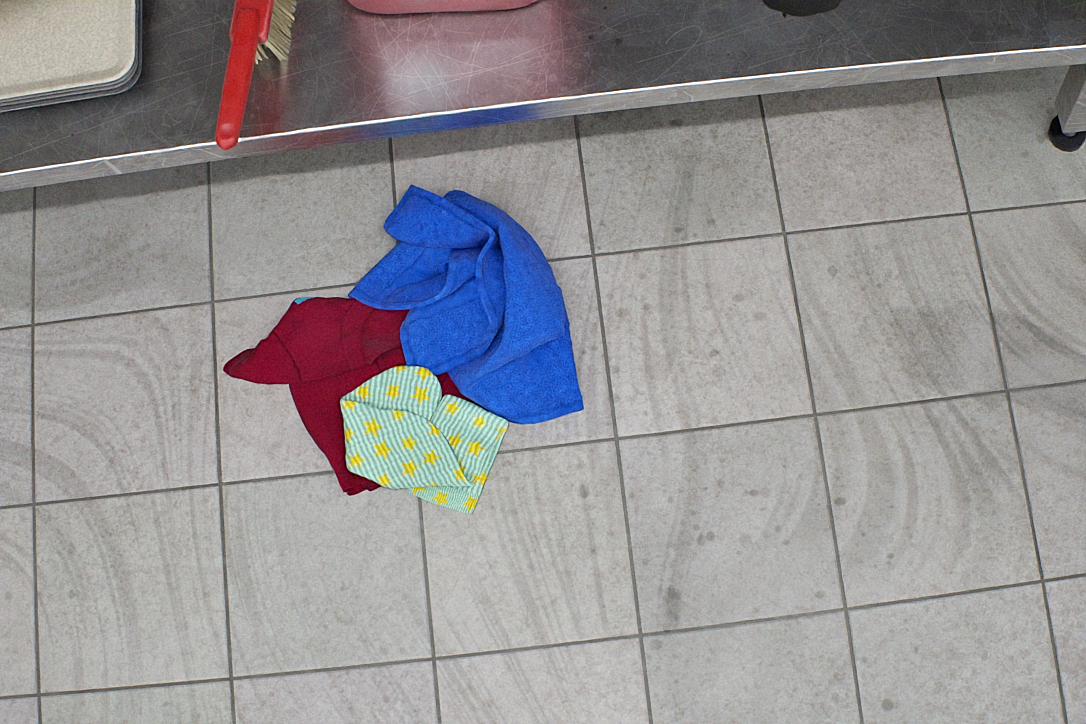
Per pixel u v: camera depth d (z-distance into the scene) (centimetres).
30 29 159.4
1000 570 162.3
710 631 162.1
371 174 181.1
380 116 156.8
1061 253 173.2
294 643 164.1
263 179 181.7
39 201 182.6
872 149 178.6
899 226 175.3
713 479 167.3
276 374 172.3
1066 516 163.6
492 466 169.1
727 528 165.5
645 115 181.5
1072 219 174.5
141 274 178.7
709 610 162.8
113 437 172.6
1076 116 169.4
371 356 171.7
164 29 161.7
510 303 167.4
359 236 178.6
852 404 169.0
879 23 157.2
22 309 178.2
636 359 172.1
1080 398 167.7
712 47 157.2
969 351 170.2
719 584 163.7
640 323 173.4
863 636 161.0
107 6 159.6
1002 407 167.9
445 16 160.1
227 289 177.5
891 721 158.0
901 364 170.2
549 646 162.9
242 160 182.6
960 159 177.6
